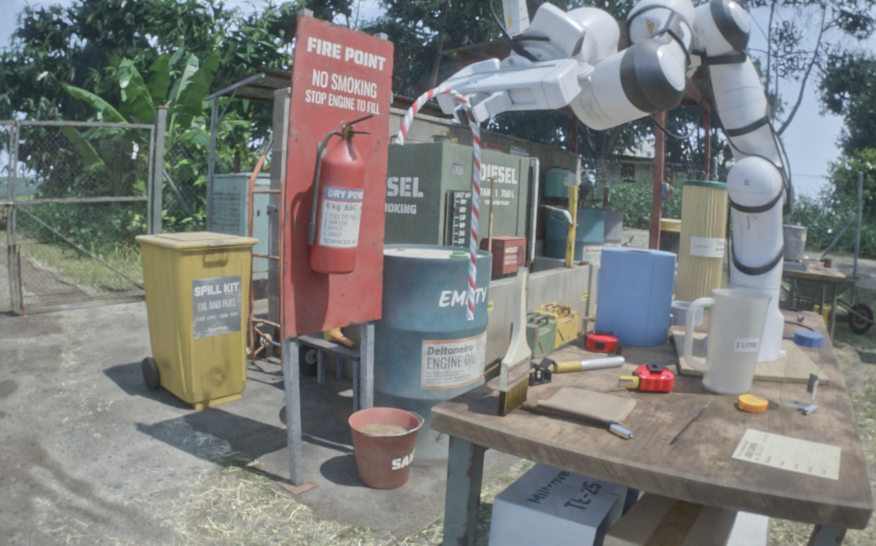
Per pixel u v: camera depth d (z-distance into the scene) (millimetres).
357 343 2912
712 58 891
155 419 2384
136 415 2389
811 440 569
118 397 2569
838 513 408
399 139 542
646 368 820
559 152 7027
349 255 1817
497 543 778
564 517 715
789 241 4248
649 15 762
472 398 767
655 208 4246
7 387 2356
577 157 7536
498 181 3710
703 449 582
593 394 766
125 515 1539
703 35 863
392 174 3407
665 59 618
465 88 645
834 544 421
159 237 2615
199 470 1968
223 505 1748
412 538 1681
